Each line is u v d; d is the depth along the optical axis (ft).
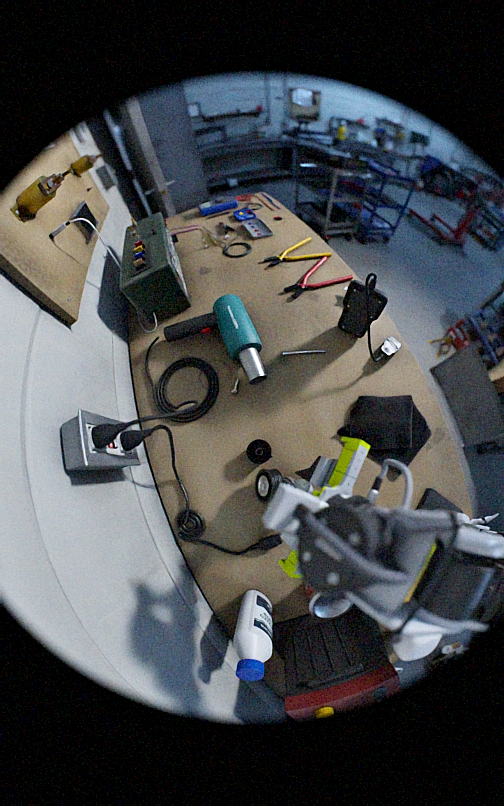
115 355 1.287
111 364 1.207
